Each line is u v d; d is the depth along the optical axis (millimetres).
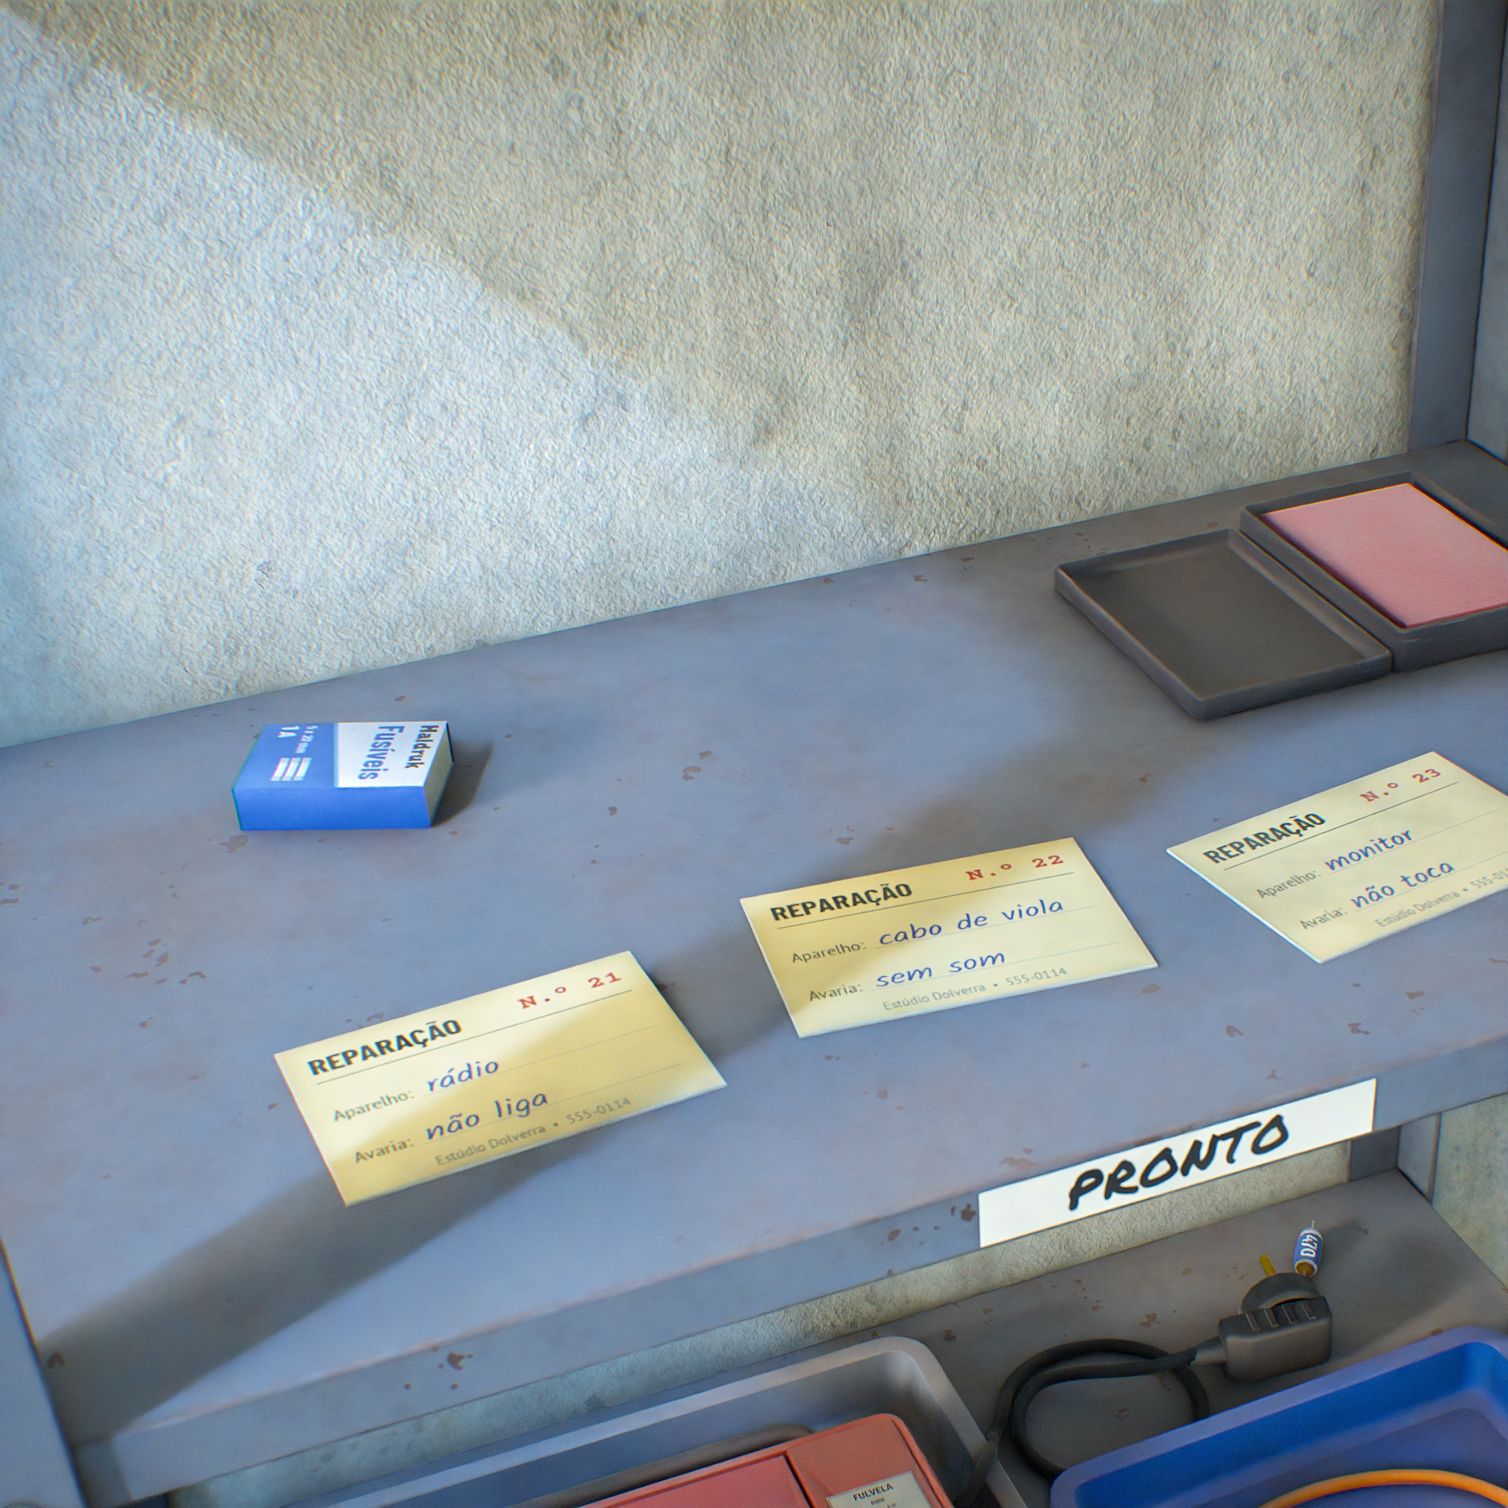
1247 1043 644
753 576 884
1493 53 877
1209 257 885
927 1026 656
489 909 712
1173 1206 1136
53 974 693
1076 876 712
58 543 785
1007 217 848
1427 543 852
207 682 828
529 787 768
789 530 879
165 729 809
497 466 826
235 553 808
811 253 828
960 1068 640
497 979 682
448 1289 578
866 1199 599
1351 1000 658
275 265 765
